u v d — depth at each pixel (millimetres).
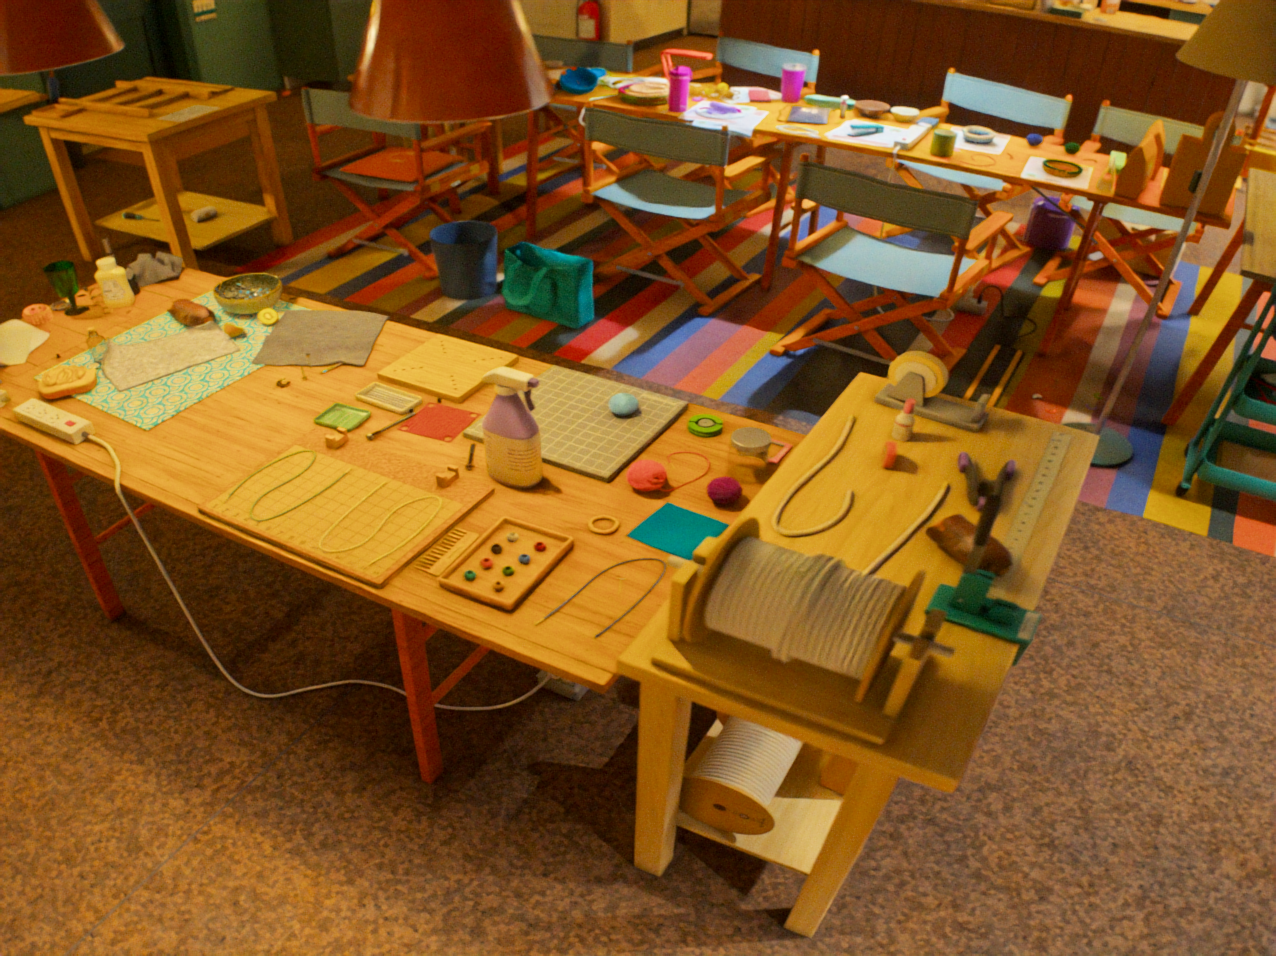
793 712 1196
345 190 3855
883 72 5863
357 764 2025
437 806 1948
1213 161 2312
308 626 2352
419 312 3678
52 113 3556
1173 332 3731
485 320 3633
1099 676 2273
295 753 2039
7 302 3747
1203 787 1999
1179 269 4244
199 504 1651
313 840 1863
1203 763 2053
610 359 3419
